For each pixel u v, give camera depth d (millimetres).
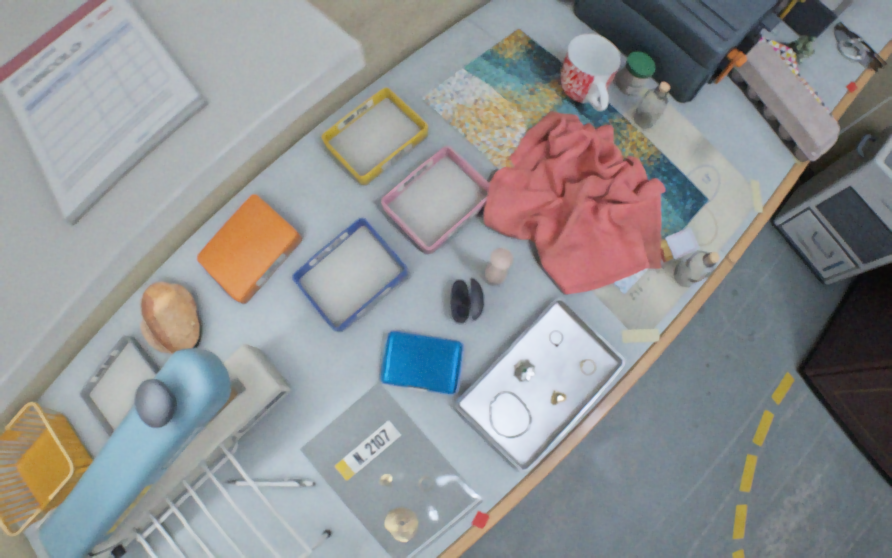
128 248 237
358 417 681
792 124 729
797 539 1439
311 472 666
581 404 679
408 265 727
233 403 619
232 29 261
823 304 1622
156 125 239
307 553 583
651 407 1556
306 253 732
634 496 1495
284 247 703
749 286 1639
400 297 717
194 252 734
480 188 745
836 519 1449
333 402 686
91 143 238
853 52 826
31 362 228
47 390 686
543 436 671
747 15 651
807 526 1448
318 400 687
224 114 248
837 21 843
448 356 678
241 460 668
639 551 1454
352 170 727
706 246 731
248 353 633
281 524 649
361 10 646
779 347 1591
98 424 676
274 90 250
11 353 221
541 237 713
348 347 702
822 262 1560
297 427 679
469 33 815
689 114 782
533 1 833
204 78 254
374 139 764
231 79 253
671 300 714
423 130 740
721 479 1498
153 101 242
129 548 635
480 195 743
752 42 680
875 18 847
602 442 1535
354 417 681
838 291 1633
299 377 694
